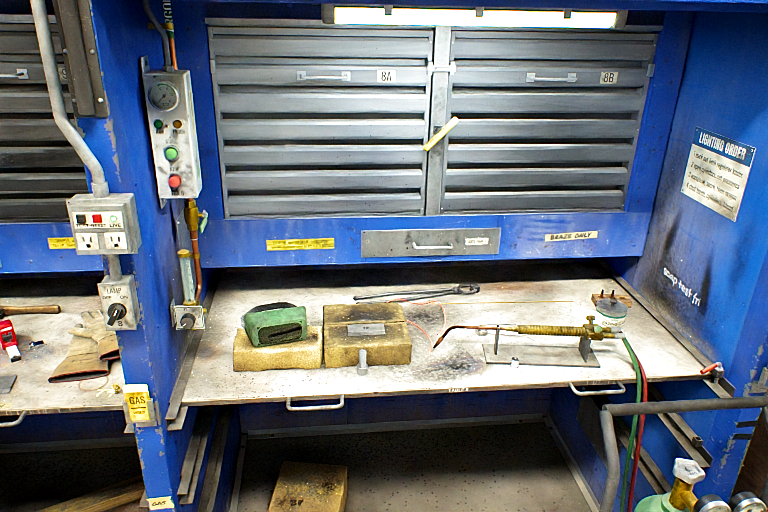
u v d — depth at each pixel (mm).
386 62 1633
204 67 1533
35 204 1646
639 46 1651
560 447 2582
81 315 1703
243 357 1511
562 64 1689
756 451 1693
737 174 1476
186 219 1455
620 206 1849
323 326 1683
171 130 1262
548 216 1816
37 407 1385
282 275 2040
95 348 1575
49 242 1676
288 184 1702
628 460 1632
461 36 1588
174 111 1247
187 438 1579
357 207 1754
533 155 1748
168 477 1371
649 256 1881
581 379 1531
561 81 1667
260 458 2489
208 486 1754
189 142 1277
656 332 1751
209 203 1682
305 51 1560
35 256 1689
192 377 1503
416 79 1621
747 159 1440
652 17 1606
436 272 2086
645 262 1906
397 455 2523
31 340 1639
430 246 1771
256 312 1540
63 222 1664
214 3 1474
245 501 2281
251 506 2260
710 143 1574
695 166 1638
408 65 1616
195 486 1498
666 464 1817
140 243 1119
